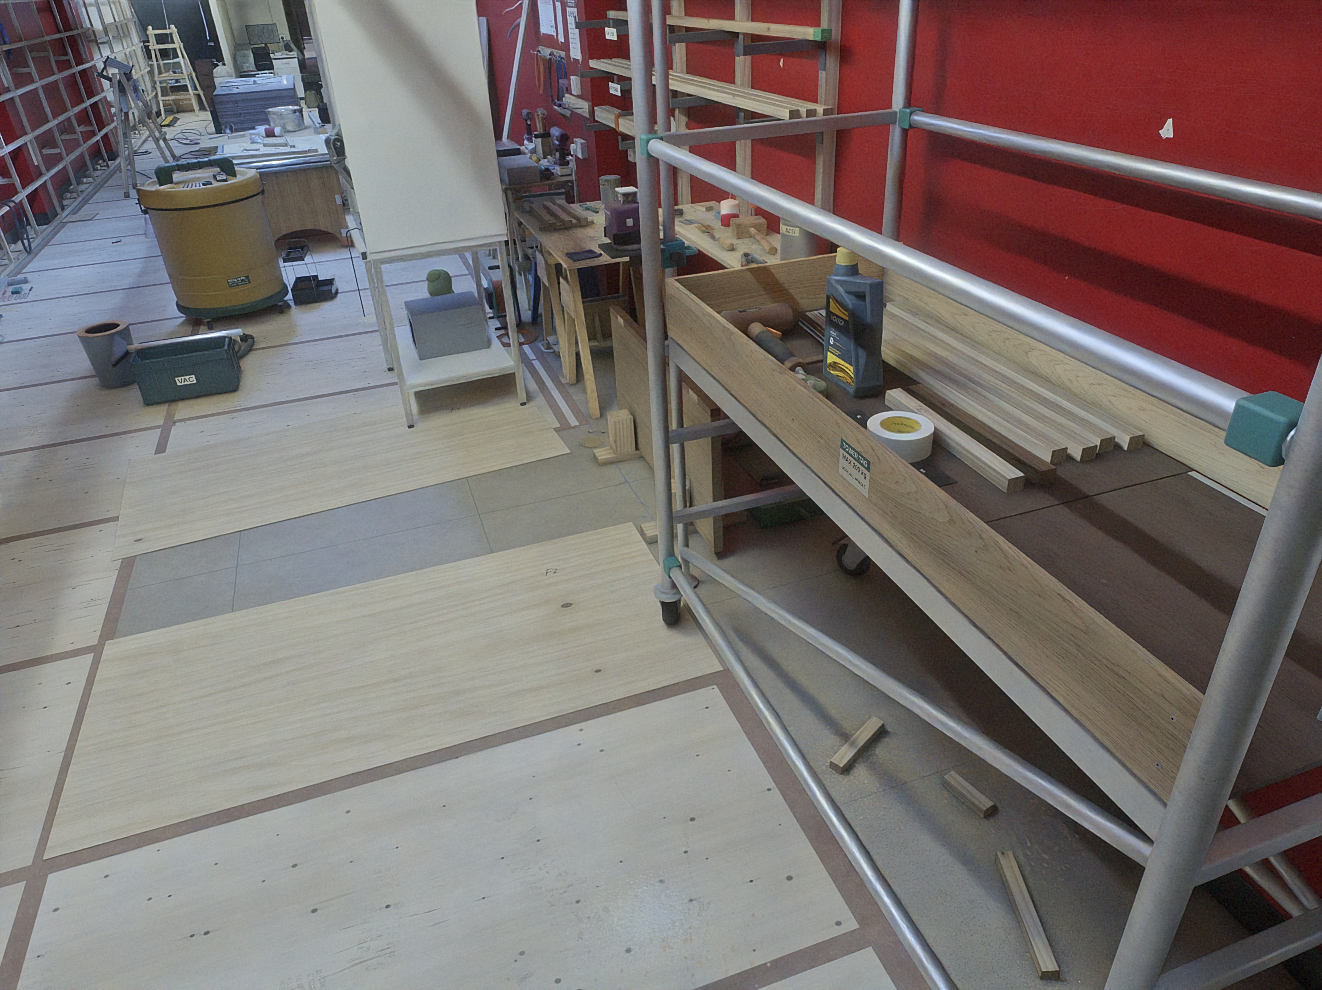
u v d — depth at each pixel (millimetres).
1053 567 1420
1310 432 719
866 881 1776
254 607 3132
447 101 3702
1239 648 825
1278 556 770
